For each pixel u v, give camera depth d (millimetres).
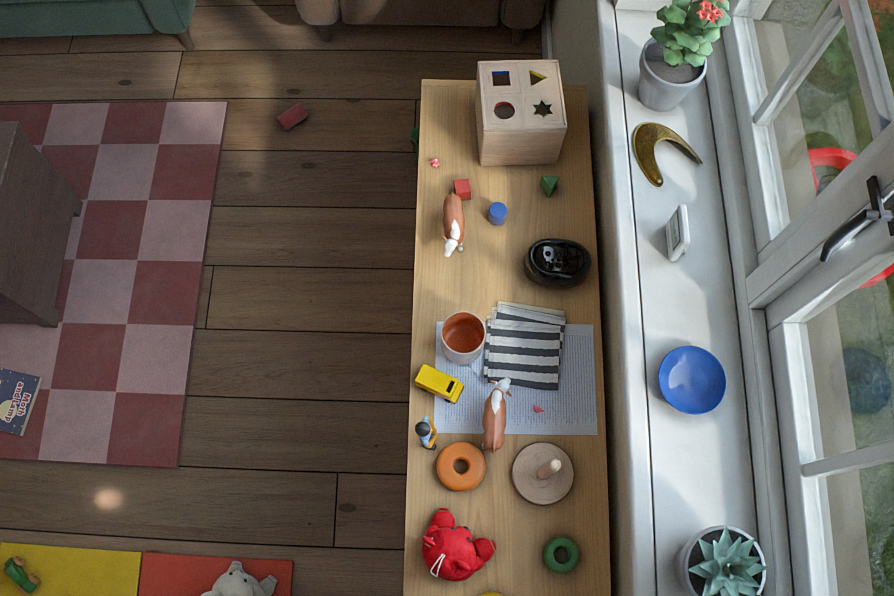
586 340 1370
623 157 1263
